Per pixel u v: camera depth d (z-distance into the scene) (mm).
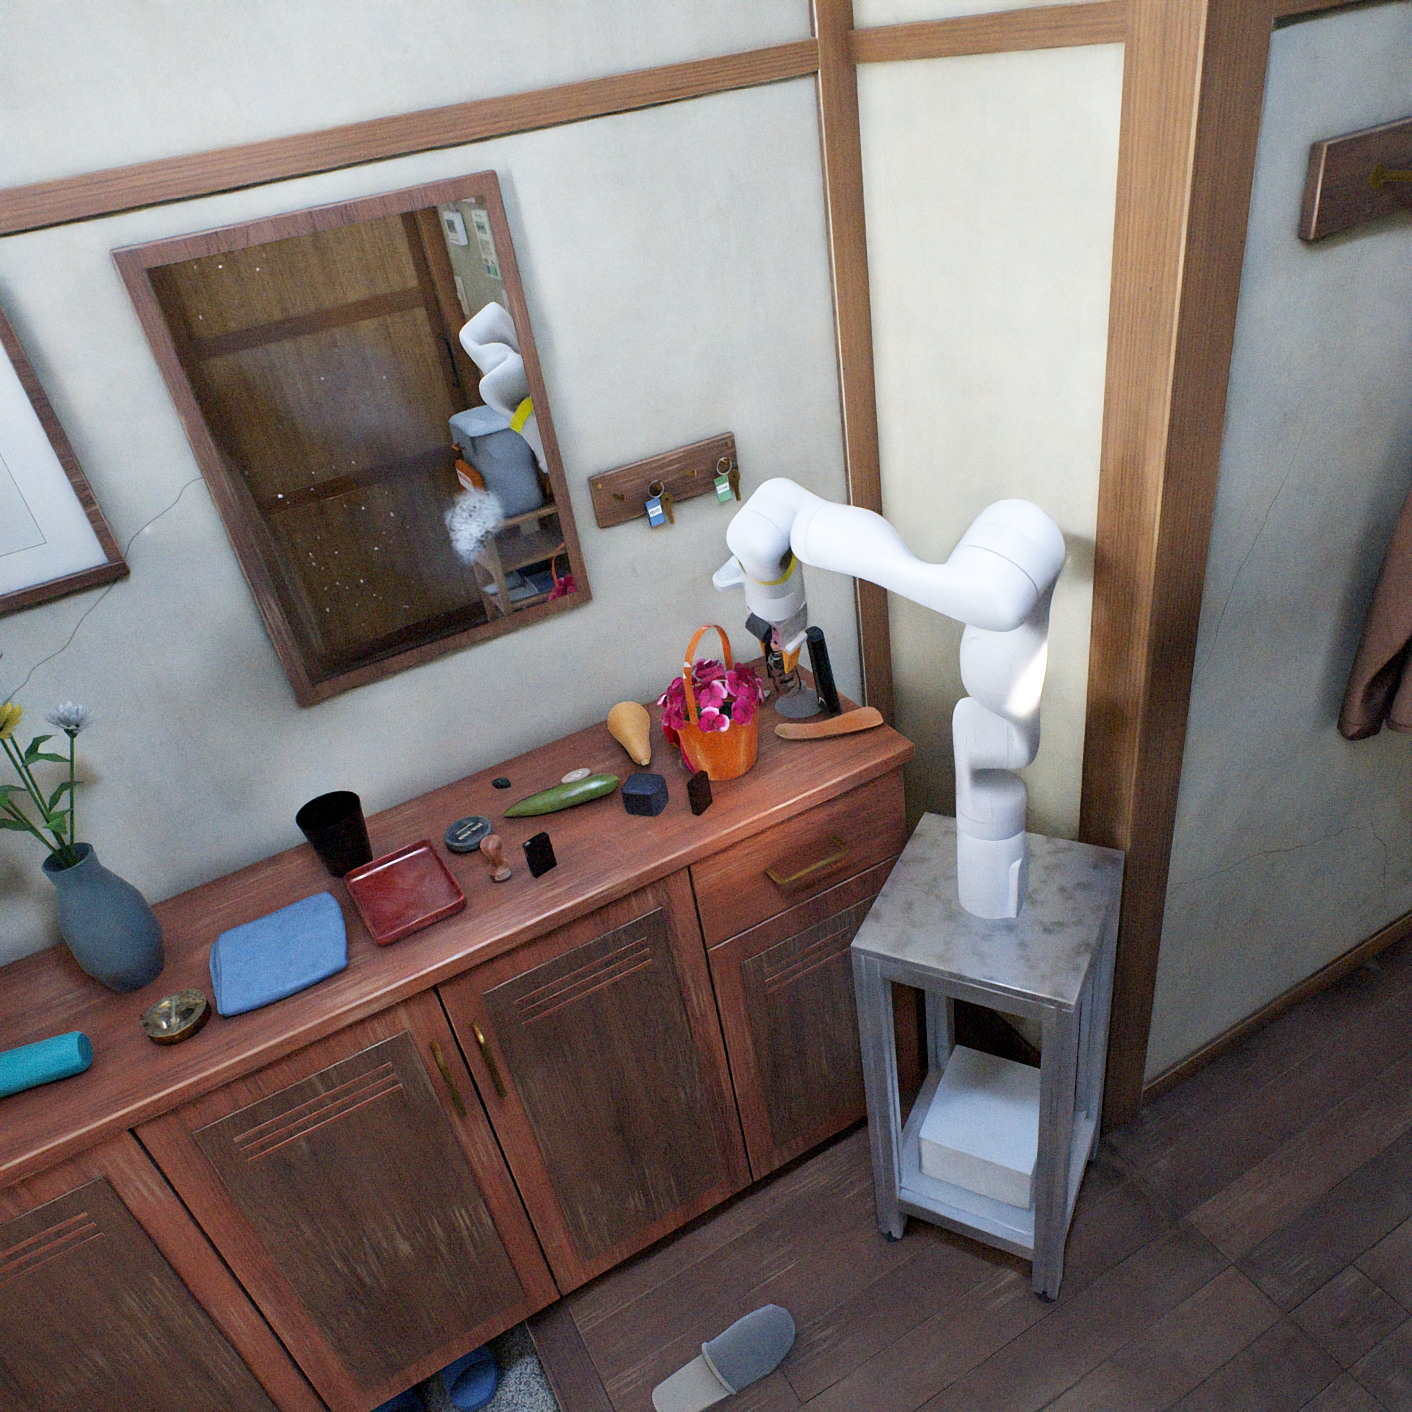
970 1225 1763
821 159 1561
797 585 1330
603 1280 1920
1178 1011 1964
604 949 1512
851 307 1678
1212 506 1368
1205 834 1737
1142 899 1706
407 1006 1392
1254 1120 1997
